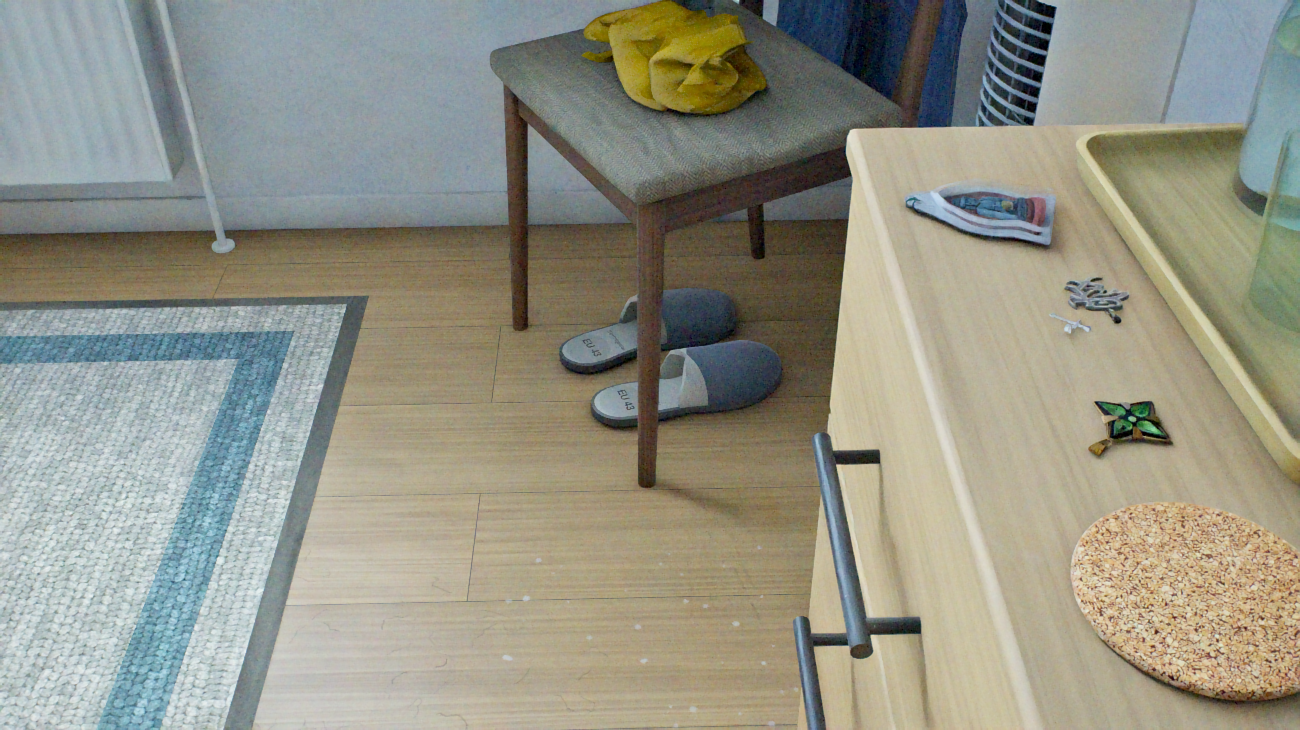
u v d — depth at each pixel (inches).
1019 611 19.30
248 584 61.66
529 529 64.75
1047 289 26.06
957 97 83.17
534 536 64.36
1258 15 48.04
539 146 84.66
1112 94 36.59
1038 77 38.69
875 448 29.84
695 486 67.18
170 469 68.19
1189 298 24.27
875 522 30.02
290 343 77.01
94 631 59.41
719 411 71.78
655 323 61.06
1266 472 21.70
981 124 40.48
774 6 79.05
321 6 78.36
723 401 71.53
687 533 64.46
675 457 68.98
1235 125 31.65
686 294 77.13
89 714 55.73
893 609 28.08
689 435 70.41
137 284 82.47
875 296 29.47
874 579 30.30
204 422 71.24
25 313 79.66
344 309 79.78
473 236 86.81
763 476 67.75
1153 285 26.15
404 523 65.15
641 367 62.68
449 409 72.31
